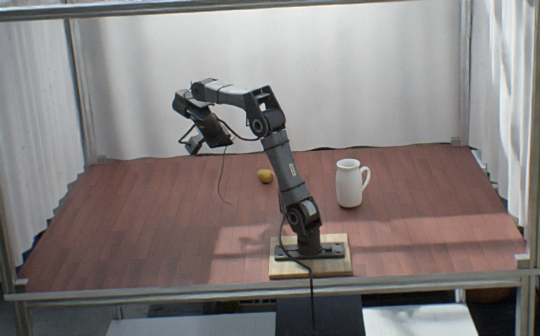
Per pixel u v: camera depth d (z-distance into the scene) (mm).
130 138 2973
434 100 2950
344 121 2966
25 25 2426
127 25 2863
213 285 2088
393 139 2975
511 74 2364
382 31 2861
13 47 2294
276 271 2108
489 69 2614
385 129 2964
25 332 2136
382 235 2300
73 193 2711
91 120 2910
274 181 2720
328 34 2869
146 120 2963
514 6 2242
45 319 3584
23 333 2146
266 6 1877
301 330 2500
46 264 2237
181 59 2906
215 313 3557
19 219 2291
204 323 3069
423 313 3057
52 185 2583
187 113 2367
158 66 2898
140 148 2998
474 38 2821
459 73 2891
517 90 2277
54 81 2692
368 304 3487
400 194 2565
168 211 2532
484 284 2104
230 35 2868
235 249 2264
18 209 2285
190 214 2503
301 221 2131
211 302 3318
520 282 2103
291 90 2920
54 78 2691
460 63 2862
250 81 2925
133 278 2137
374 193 2583
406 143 2986
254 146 2996
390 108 2941
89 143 2936
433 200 2509
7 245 2056
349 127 2979
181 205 2571
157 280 2120
